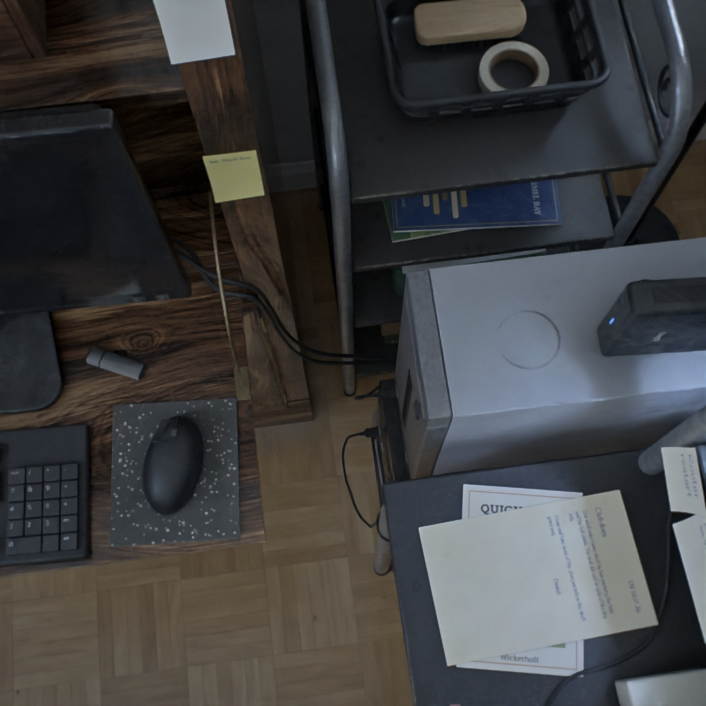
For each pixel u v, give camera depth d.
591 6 1.042
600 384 0.906
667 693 0.869
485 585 0.949
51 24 0.799
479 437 0.997
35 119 0.689
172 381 1.062
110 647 1.647
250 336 1.279
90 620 1.663
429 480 0.989
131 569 1.691
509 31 1.078
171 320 1.087
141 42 0.791
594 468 0.991
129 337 1.080
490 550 0.960
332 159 0.995
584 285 0.941
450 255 1.236
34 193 0.765
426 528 0.969
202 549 0.998
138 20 0.799
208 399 1.051
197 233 1.124
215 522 1.004
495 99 1.008
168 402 1.050
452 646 0.930
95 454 1.034
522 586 0.948
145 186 0.794
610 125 1.075
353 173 1.058
